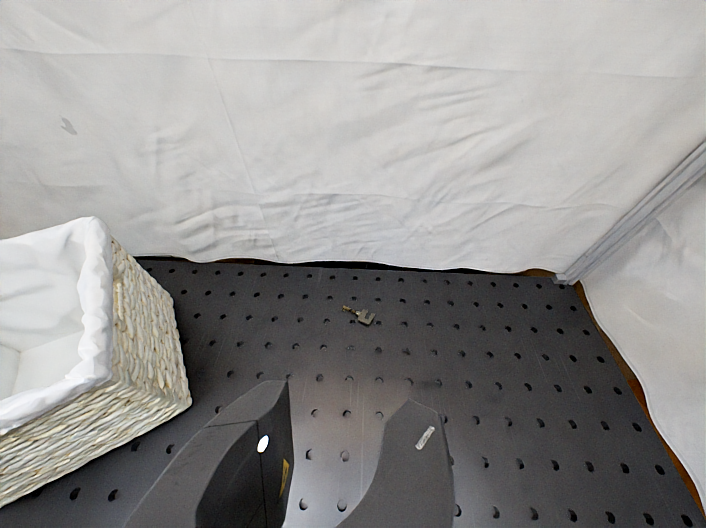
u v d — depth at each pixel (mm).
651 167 395
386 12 273
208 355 460
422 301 539
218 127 365
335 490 352
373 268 1225
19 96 344
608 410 421
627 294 463
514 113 334
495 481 362
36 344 431
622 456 383
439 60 299
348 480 359
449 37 282
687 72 296
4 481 287
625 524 338
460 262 580
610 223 475
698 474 362
